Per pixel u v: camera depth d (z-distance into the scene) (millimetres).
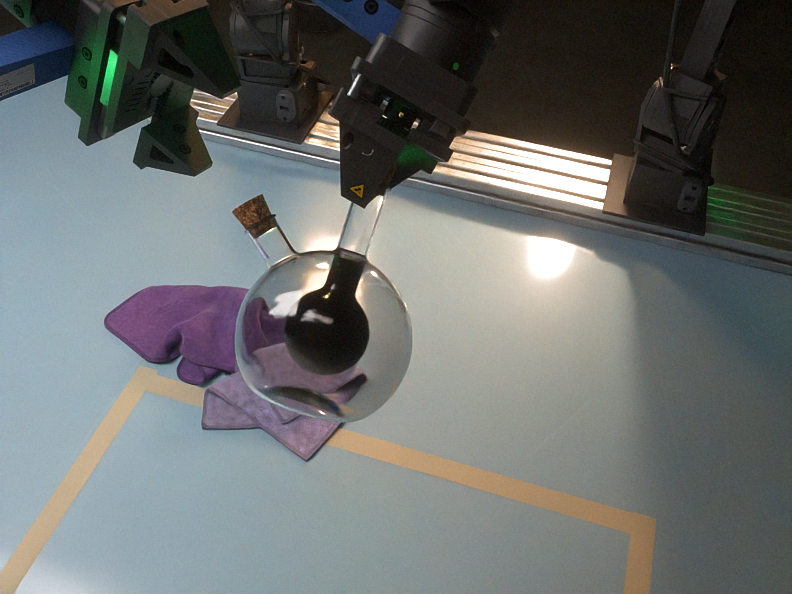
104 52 424
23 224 1054
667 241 1064
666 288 1016
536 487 809
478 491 804
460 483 809
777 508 803
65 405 857
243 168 1155
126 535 757
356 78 401
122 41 411
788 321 984
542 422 865
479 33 424
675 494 810
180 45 413
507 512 789
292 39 1050
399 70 407
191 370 893
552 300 994
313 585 730
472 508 790
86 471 802
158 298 964
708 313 989
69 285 980
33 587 719
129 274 997
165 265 1011
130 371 892
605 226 1078
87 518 767
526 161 1127
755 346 954
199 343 890
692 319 980
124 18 409
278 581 731
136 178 1130
